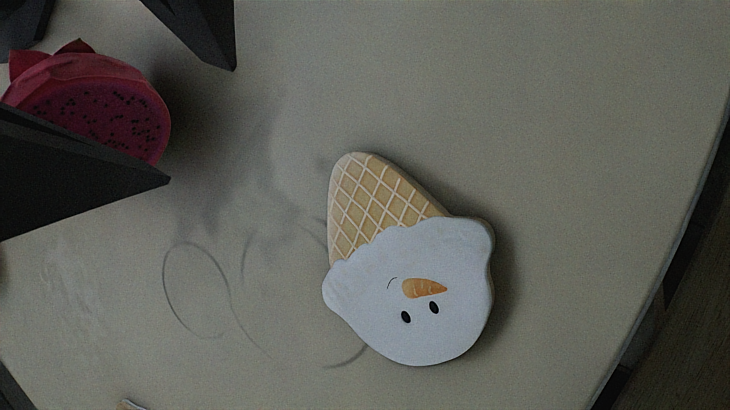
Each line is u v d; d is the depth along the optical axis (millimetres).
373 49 223
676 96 166
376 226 229
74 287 399
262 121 261
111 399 410
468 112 209
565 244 199
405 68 218
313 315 269
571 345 205
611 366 199
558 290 204
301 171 255
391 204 223
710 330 425
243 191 276
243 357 303
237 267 290
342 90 235
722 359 421
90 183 77
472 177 213
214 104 275
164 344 344
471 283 211
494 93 202
